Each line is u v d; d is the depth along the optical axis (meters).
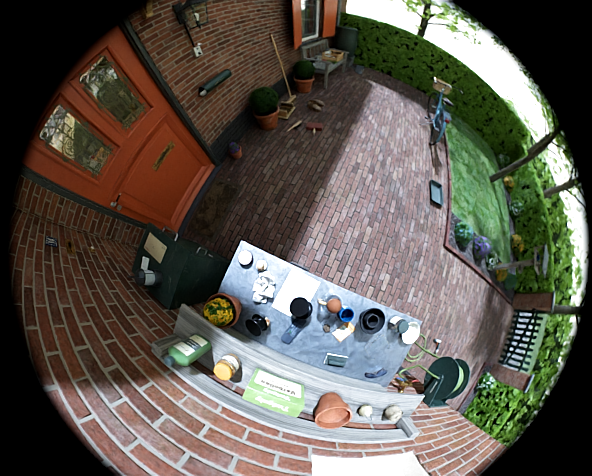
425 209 1.818
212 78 0.916
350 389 0.473
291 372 0.495
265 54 1.195
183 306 0.540
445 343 1.499
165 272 0.740
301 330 0.829
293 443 0.285
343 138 2.016
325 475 0.185
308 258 1.753
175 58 0.464
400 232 1.773
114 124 0.466
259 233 1.812
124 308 0.455
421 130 2.086
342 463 0.225
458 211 1.777
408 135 2.047
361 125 2.068
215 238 1.812
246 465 0.151
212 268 1.071
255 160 1.978
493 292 1.549
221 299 0.713
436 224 1.779
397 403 0.441
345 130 2.045
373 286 1.687
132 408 0.131
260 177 1.928
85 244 0.484
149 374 0.285
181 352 0.365
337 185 1.884
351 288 1.691
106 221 0.756
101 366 0.152
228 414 0.325
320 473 0.195
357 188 1.876
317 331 0.826
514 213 1.580
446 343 1.497
